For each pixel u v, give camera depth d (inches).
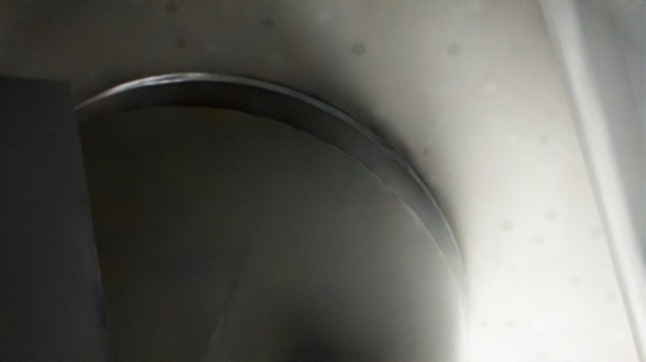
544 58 6.30
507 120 6.48
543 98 6.41
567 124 6.46
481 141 6.56
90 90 6.67
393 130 6.58
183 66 6.54
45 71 6.64
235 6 6.35
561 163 6.57
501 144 6.55
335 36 6.37
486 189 6.68
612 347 7.06
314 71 6.47
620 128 5.76
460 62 6.36
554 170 6.59
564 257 6.83
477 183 6.67
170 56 6.52
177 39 6.47
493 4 6.20
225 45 6.46
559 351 7.12
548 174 6.60
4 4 6.49
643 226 5.96
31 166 1.99
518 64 6.33
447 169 6.65
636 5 5.86
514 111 6.46
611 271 6.84
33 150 2.01
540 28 6.23
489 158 6.60
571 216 6.70
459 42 6.31
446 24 6.28
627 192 5.79
